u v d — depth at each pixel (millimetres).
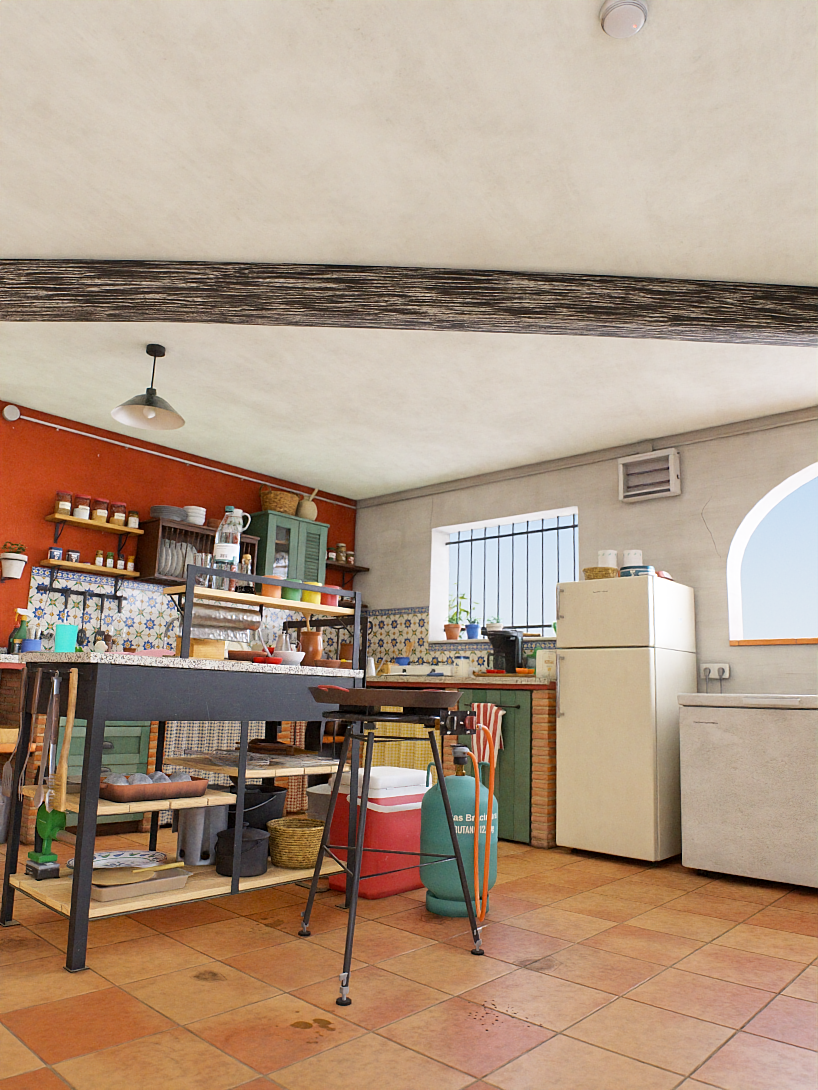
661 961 2308
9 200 2481
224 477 5430
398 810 3000
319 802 3325
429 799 2868
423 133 2140
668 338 2927
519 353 3538
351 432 4711
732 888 3235
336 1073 1565
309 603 2866
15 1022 1715
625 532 4664
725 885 3288
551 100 1996
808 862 3123
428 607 5650
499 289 2823
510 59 1866
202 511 5021
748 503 4175
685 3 1676
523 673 4375
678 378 3741
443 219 2542
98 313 2870
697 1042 1743
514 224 2555
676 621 4043
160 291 2810
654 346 3410
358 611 3034
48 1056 1565
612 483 4780
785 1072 1589
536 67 1887
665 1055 1676
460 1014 1890
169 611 4982
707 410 4139
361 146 2202
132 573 4663
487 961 2285
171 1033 1714
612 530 4727
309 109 2060
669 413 4207
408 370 3771
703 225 2509
